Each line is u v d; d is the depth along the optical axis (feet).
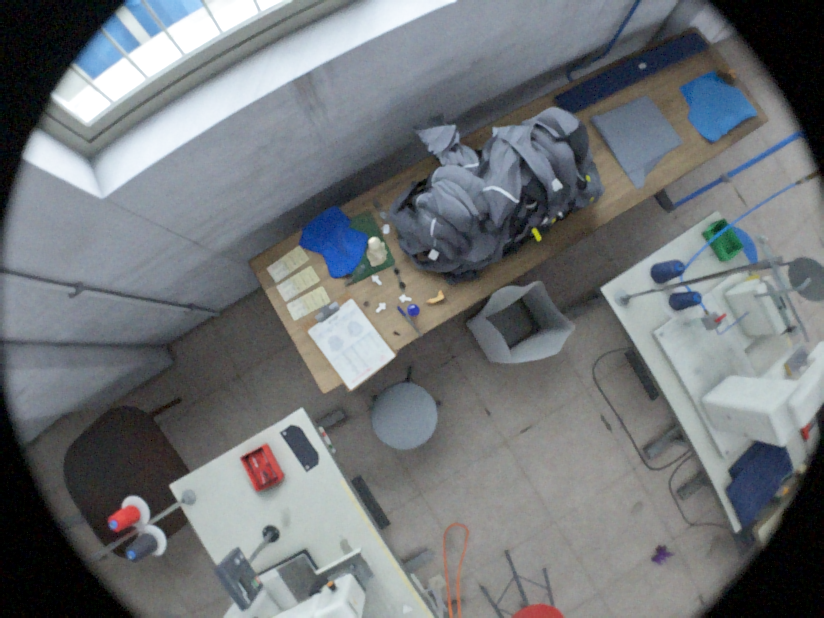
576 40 4.794
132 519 3.199
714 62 5.062
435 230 3.833
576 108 4.876
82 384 5.071
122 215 3.228
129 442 5.268
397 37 3.184
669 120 4.927
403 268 4.690
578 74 5.888
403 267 4.691
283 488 4.240
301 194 4.819
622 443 6.665
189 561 6.412
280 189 4.441
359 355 4.561
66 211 2.731
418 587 4.229
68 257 3.211
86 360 4.752
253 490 4.236
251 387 6.785
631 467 6.614
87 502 5.148
